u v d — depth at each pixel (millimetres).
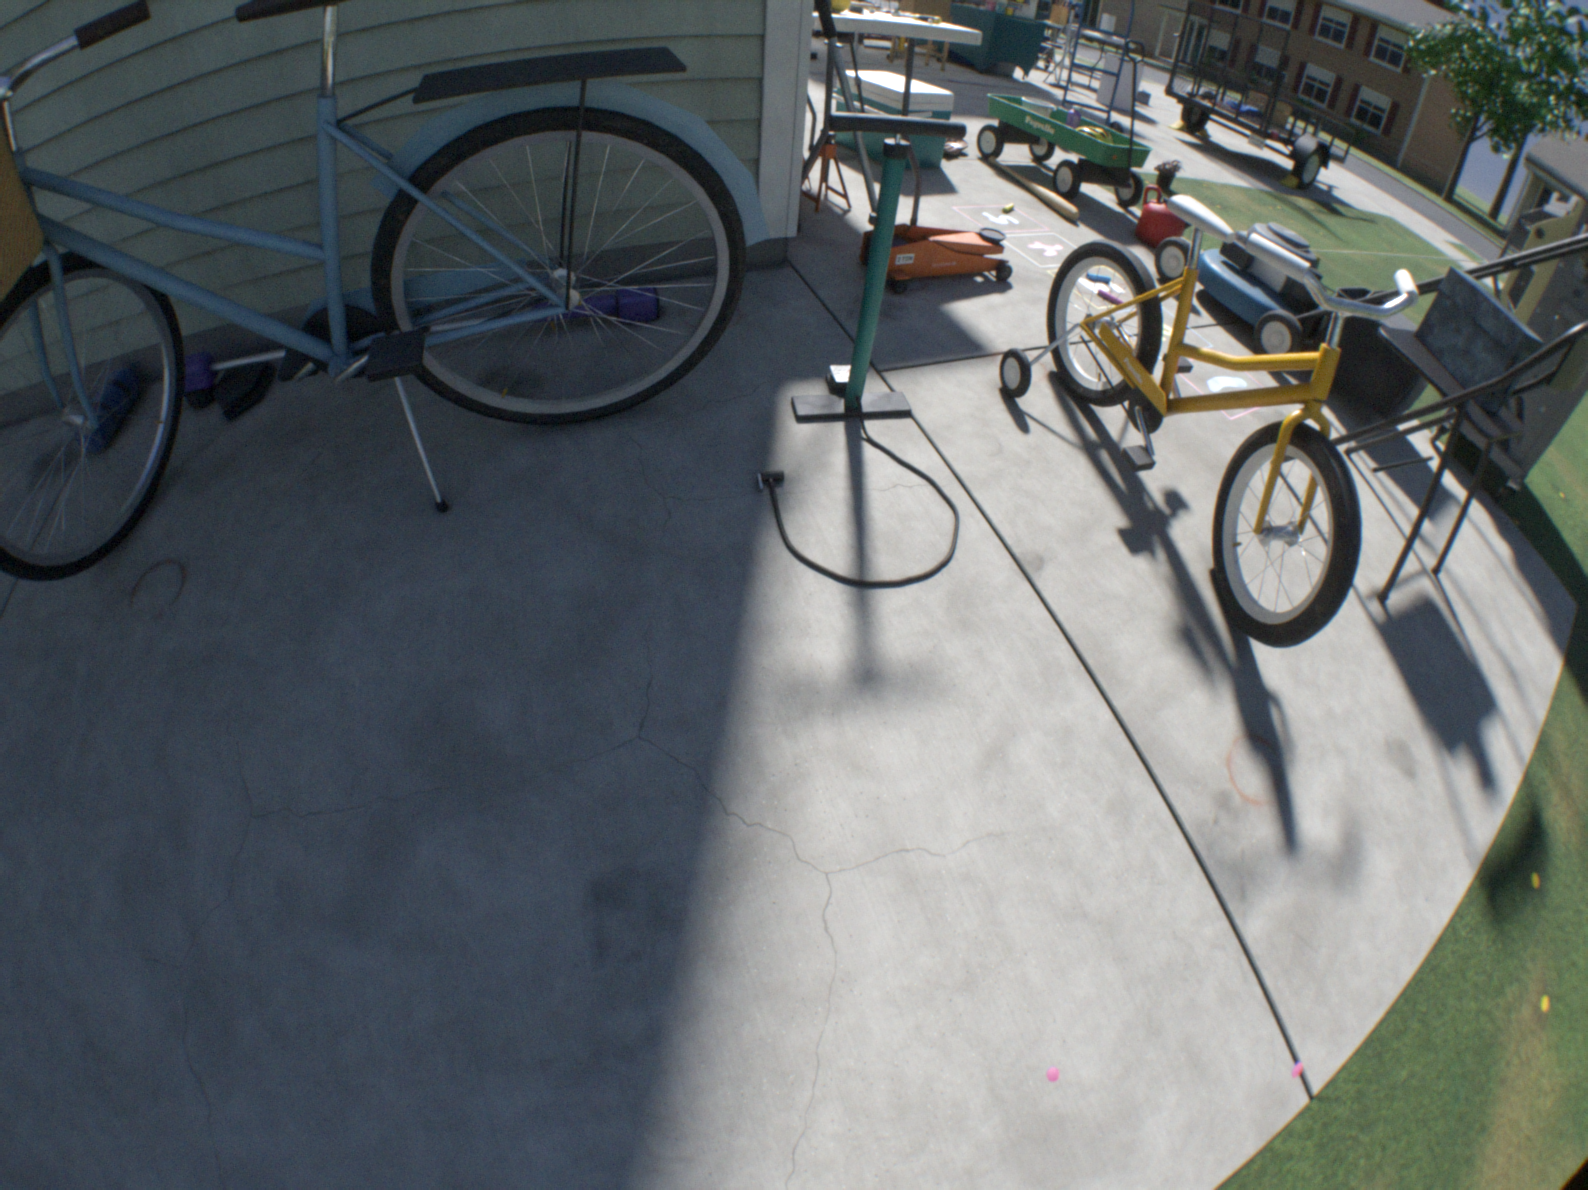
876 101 2547
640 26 1256
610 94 799
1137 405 1110
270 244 779
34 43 712
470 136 771
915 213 2081
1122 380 1185
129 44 849
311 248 815
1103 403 1255
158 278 733
